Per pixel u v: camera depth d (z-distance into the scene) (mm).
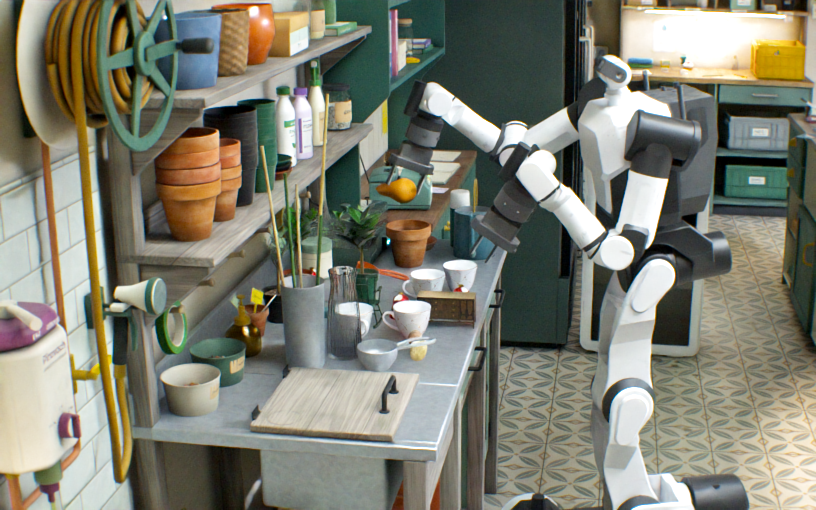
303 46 2731
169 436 2216
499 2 4545
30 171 1822
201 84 2107
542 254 4823
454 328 2755
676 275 2776
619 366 2846
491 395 3605
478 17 4577
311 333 2477
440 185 4059
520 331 4940
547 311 4893
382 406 2242
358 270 2975
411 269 3223
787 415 4249
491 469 3682
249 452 3084
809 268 4886
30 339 1581
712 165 2671
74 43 1669
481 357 2862
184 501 2592
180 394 2244
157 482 2253
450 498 2677
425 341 2592
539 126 3001
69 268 1960
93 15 1696
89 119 1756
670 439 4079
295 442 2172
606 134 2606
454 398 2362
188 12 2313
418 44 4295
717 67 7407
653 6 7125
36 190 1826
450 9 4586
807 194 5168
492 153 3015
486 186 4778
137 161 2066
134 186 2088
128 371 2189
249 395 2371
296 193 2480
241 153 2412
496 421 3629
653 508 2934
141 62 1741
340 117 3319
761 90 6896
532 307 4899
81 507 2027
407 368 2512
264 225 3009
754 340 5035
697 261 2775
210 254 2108
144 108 2034
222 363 2389
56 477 1730
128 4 1706
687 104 2620
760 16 7260
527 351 4952
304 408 2266
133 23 1726
